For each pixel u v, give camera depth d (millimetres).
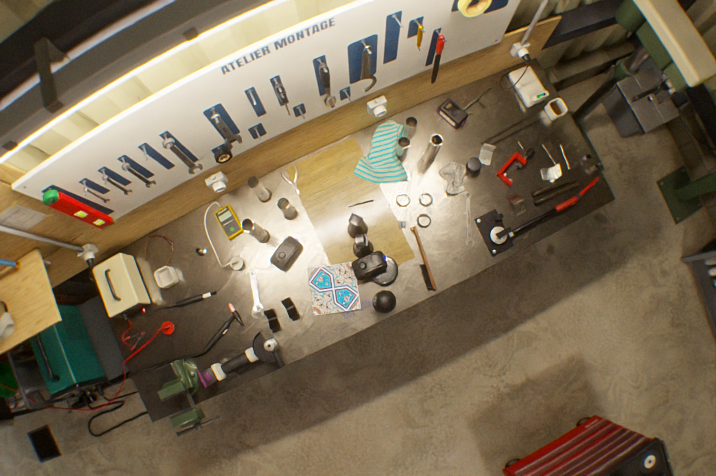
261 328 2125
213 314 2136
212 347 2118
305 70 1434
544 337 2973
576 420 2895
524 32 1890
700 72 1585
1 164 1058
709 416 2852
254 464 2903
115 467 2902
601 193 2174
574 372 2938
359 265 2058
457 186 2176
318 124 1943
